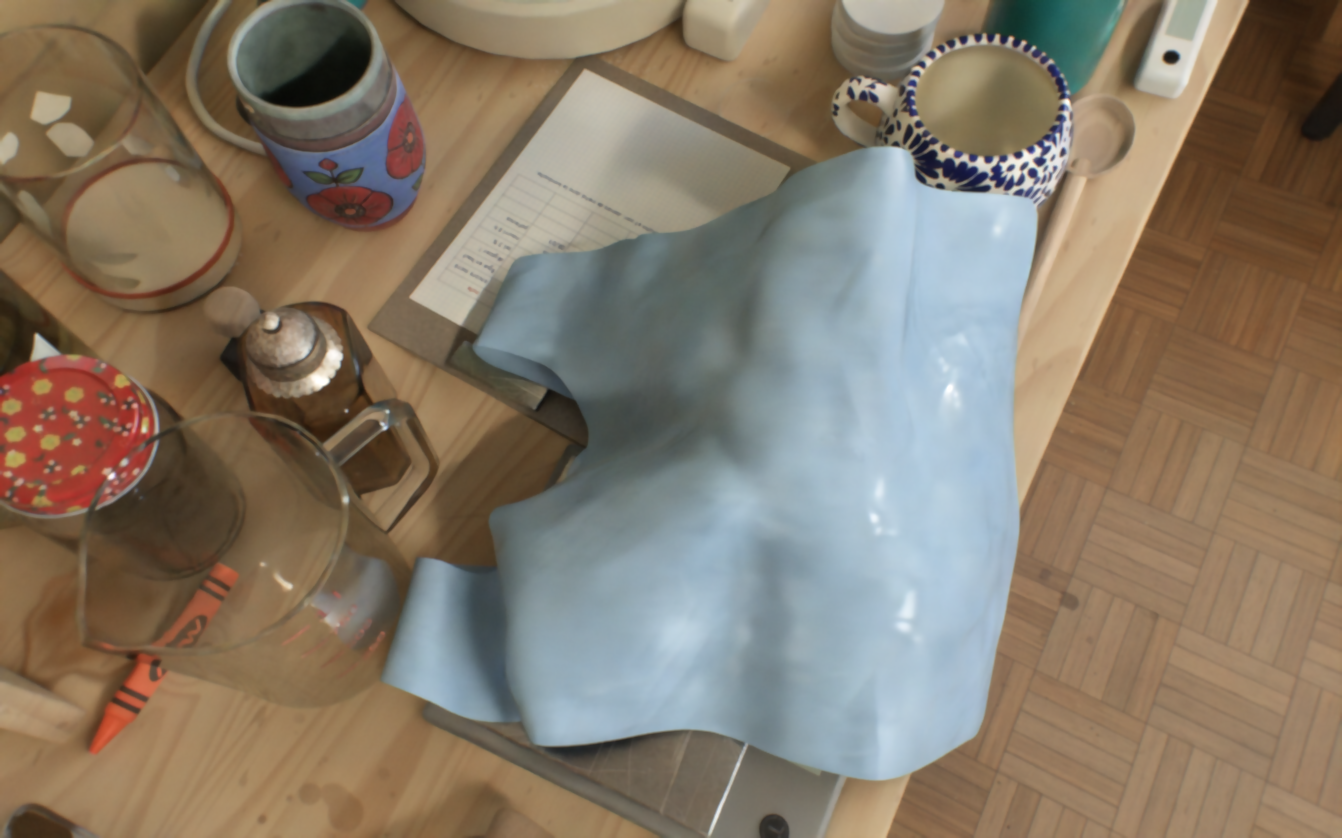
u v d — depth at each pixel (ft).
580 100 2.518
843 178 1.842
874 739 1.861
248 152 2.496
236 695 2.058
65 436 1.793
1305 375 4.948
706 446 1.808
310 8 2.132
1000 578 2.076
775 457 1.746
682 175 2.439
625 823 1.957
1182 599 4.598
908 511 1.828
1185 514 4.729
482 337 2.227
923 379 1.936
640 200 2.418
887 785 1.970
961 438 1.944
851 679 1.850
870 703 1.854
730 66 2.556
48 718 1.963
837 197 1.836
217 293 2.111
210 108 2.541
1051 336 2.284
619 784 1.916
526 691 1.846
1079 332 2.285
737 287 1.907
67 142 2.271
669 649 1.859
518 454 2.216
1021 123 2.385
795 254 1.835
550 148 2.473
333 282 2.371
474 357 2.266
